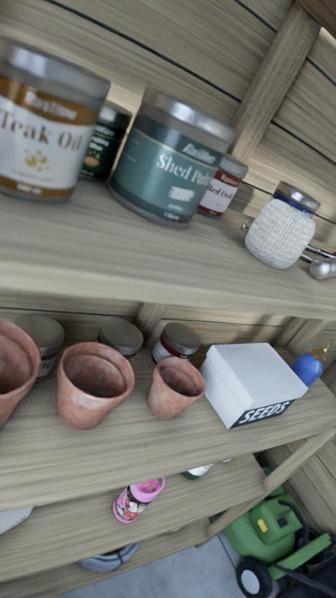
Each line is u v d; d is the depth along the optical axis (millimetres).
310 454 1009
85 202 337
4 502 414
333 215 852
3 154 255
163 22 430
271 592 1209
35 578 965
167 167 349
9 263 204
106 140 375
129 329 674
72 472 488
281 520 1350
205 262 349
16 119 241
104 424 579
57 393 550
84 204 332
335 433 953
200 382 653
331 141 689
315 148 685
